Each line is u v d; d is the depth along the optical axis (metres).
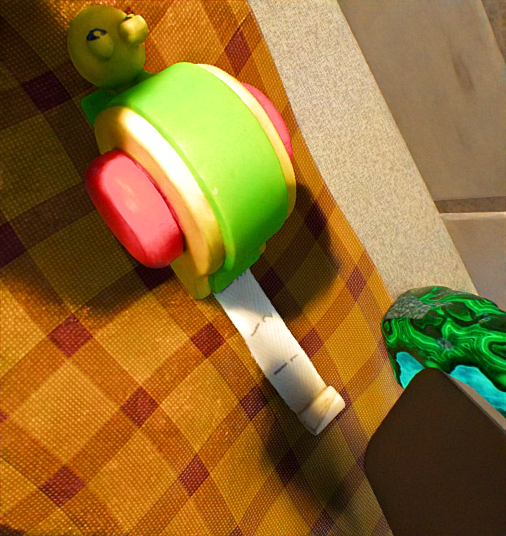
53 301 0.161
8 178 0.154
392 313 0.224
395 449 0.070
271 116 0.141
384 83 0.323
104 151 0.148
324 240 0.216
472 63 0.264
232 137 0.120
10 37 0.152
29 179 0.157
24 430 0.160
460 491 0.056
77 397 0.168
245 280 0.192
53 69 0.158
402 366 0.227
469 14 0.248
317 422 0.201
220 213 0.120
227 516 0.198
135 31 0.129
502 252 0.339
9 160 0.154
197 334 0.189
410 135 0.335
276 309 0.206
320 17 0.210
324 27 0.211
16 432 0.158
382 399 0.236
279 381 0.204
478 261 0.364
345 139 0.220
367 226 0.230
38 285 0.159
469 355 0.185
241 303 0.191
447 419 0.064
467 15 0.249
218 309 0.192
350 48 0.219
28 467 0.161
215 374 0.192
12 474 0.159
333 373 0.223
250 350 0.196
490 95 0.269
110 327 0.172
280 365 0.204
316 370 0.217
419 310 0.208
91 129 0.165
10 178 0.154
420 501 0.061
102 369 0.172
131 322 0.175
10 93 0.153
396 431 0.072
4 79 0.152
